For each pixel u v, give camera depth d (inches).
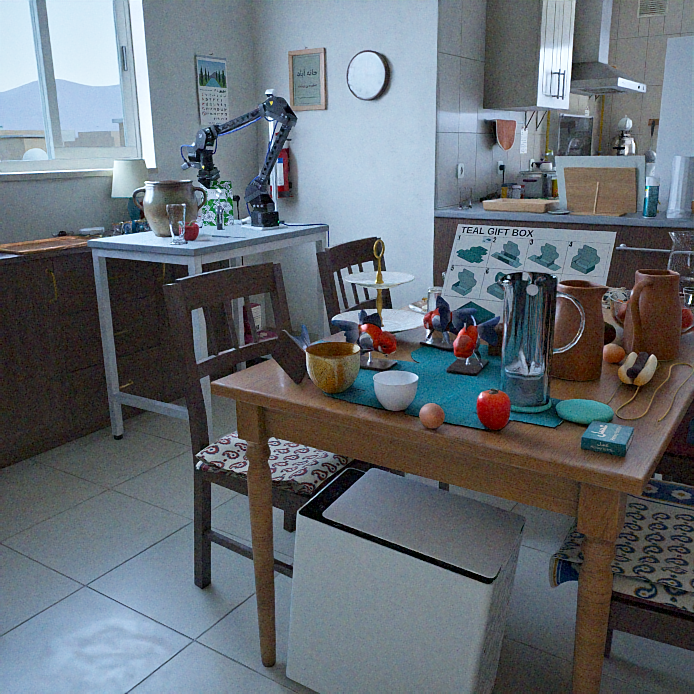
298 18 160.92
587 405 52.25
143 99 147.48
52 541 92.35
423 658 57.05
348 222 166.23
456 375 61.60
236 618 76.65
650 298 64.30
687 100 145.94
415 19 145.71
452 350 68.66
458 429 50.20
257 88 171.75
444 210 152.50
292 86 165.10
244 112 170.32
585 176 137.48
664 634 50.46
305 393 58.04
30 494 105.11
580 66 205.23
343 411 54.00
